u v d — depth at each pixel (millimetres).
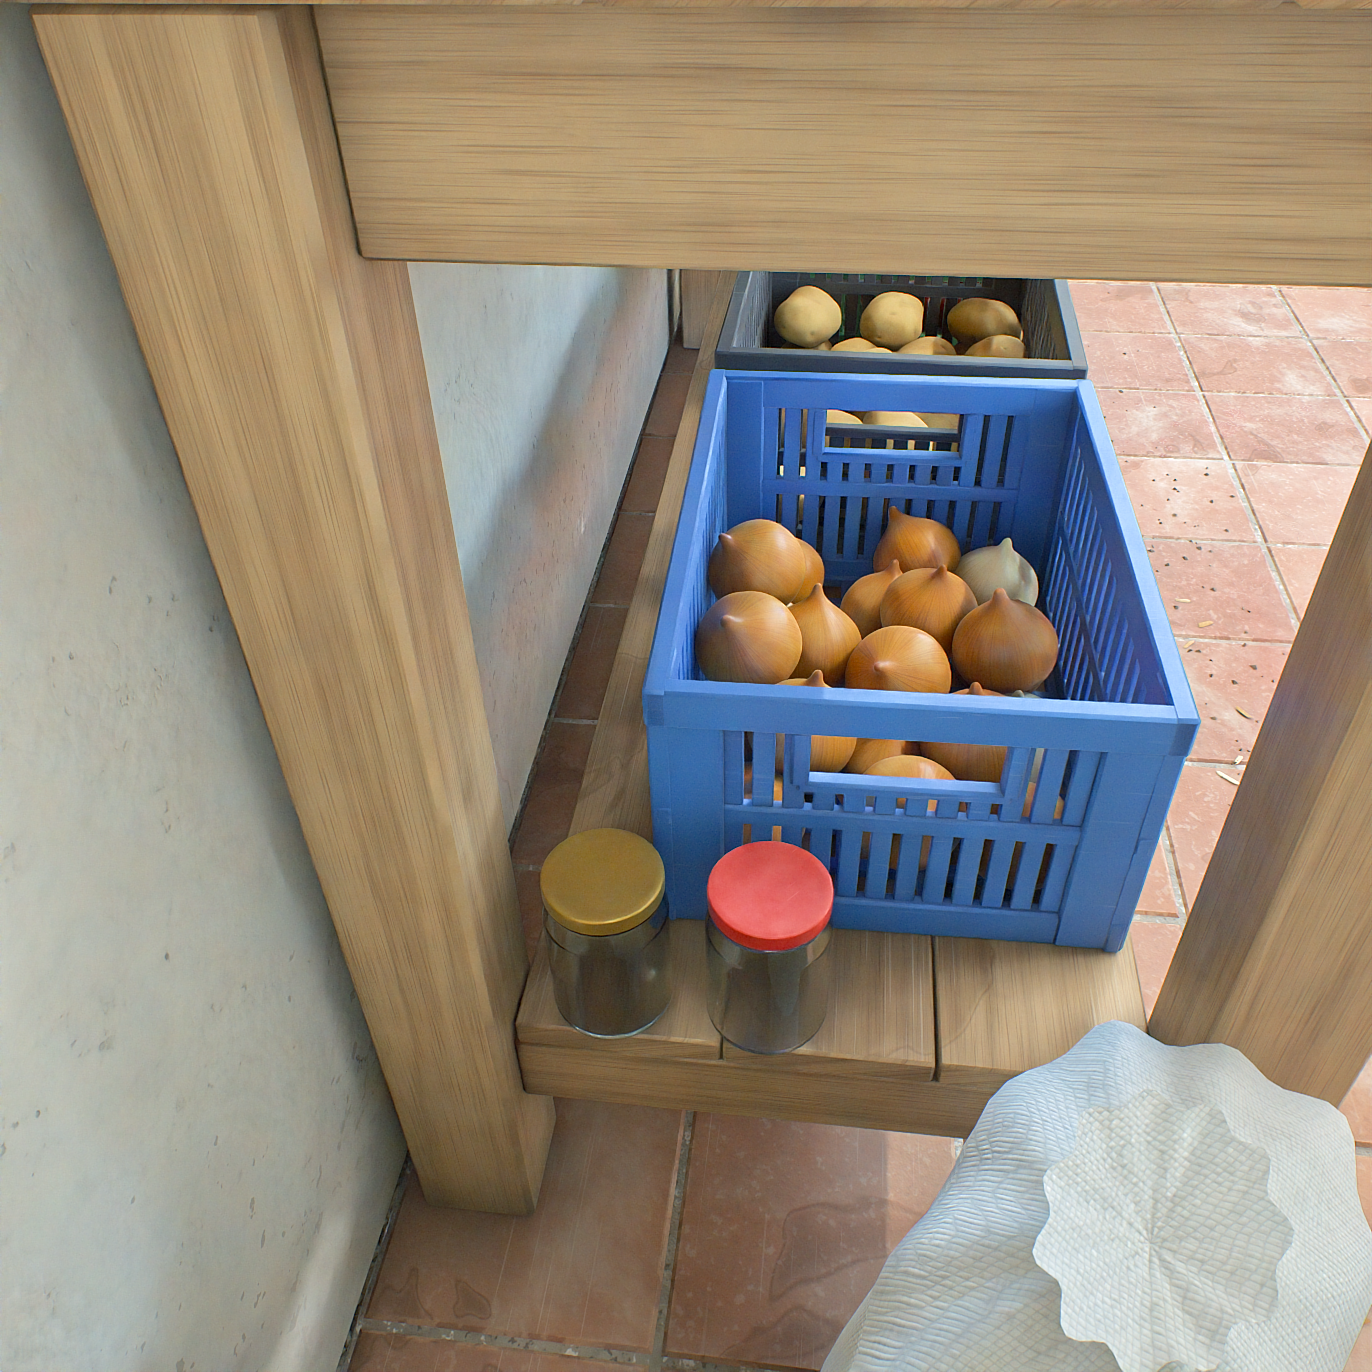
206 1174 583
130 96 381
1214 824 1118
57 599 441
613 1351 782
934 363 973
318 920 696
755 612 802
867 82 379
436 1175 823
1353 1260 449
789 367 993
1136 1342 371
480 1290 811
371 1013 703
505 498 1039
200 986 564
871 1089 734
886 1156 878
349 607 506
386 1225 846
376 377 462
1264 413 1717
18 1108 438
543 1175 872
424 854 604
